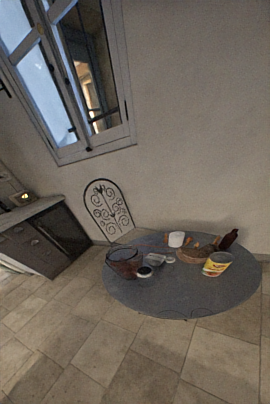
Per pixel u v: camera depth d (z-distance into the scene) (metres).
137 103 0.652
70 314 1.334
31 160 1.166
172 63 0.526
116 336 1.082
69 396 0.881
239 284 0.436
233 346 0.869
